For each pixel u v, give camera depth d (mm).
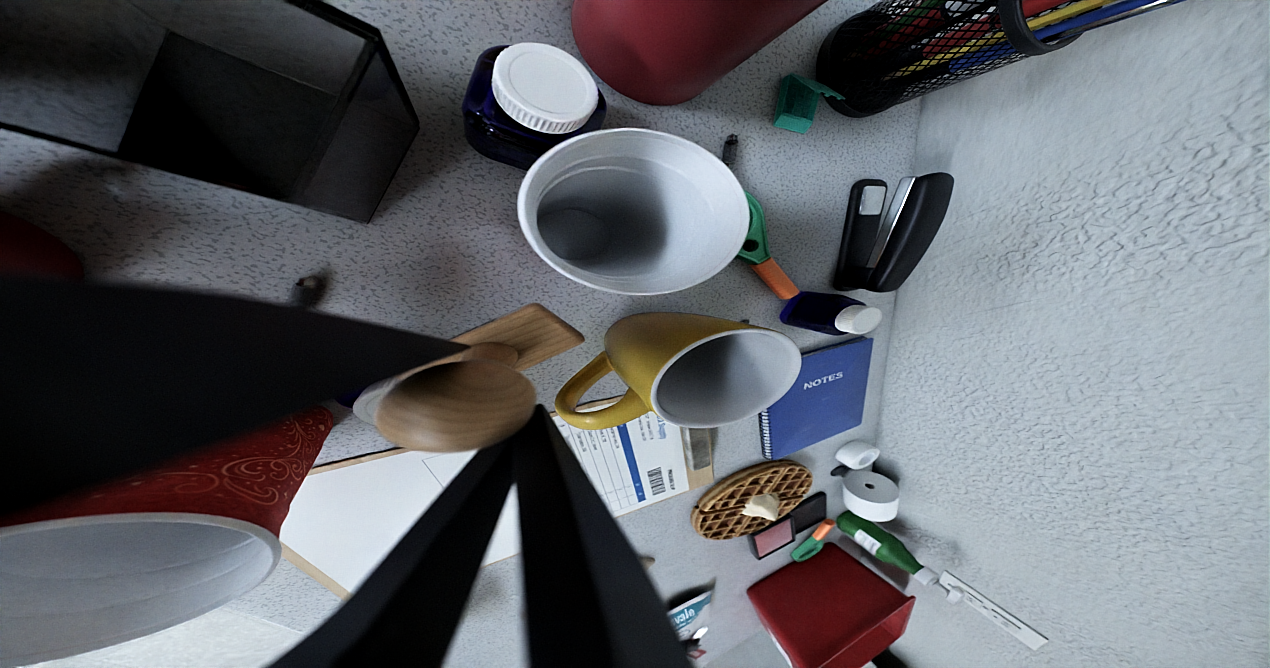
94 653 1015
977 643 568
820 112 237
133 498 97
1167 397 245
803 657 454
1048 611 420
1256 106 169
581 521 50
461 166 170
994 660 554
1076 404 291
